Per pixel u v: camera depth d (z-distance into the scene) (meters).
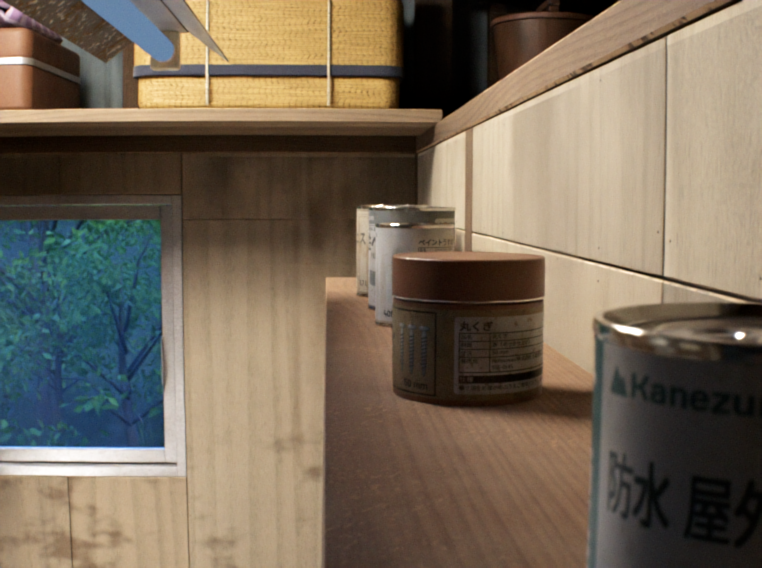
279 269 2.454
